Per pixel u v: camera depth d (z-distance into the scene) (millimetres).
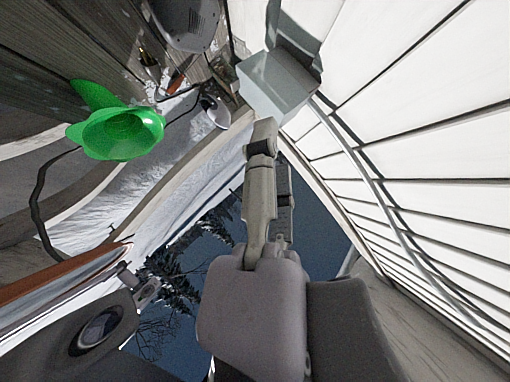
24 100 191
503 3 95
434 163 162
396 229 294
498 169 137
